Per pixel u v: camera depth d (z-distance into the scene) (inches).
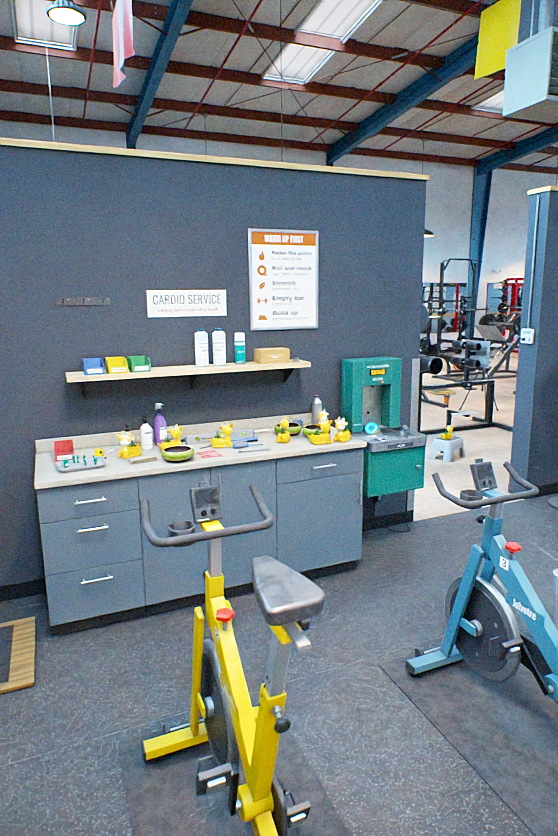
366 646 113.33
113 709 96.76
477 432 288.62
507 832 73.78
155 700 98.81
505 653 84.64
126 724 93.31
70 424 130.88
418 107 484.26
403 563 148.29
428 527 171.12
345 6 346.59
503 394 397.60
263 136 550.04
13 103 451.01
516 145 604.52
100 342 130.22
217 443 131.08
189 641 115.69
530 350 186.05
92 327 128.95
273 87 434.09
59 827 75.23
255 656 110.59
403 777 82.40
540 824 74.62
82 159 122.00
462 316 665.27
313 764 84.88
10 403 125.11
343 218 148.44
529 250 182.93
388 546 158.46
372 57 396.03
